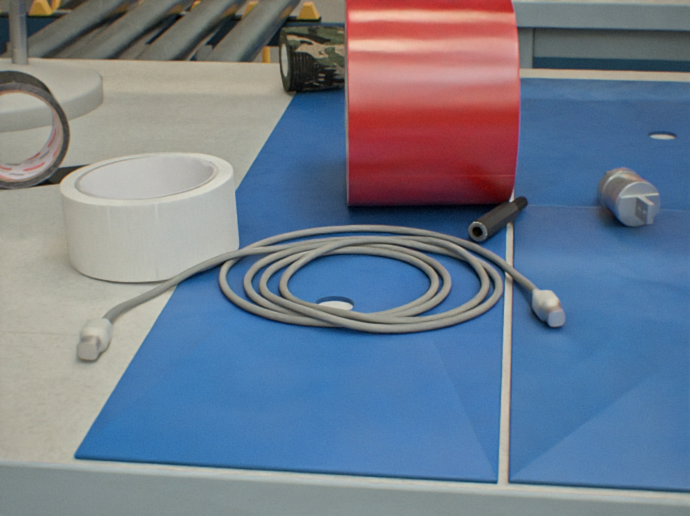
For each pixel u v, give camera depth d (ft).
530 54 5.094
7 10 14.782
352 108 2.563
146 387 2.059
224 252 2.523
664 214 2.764
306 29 3.657
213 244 2.492
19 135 3.377
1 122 3.392
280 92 3.747
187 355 2.163
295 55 3.610
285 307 2.292
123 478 1.856
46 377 2.115
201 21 6.232
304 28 3.662
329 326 2.253
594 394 2.024
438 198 2.709
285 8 6.672
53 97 2.937
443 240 2.554
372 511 1.825
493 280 2.428
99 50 5.668
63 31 6.056
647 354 2.151
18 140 3.336
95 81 3.635
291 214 2.782
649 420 1.947
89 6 6.507
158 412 1.983
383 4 2.642
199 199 2.442
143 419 1.964
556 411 1.976
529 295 2.378
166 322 2.283
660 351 2.161
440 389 2.045
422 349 2.176
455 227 2.702
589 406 1.989
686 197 2.862
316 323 2.253
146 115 3.538
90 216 2.435
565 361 2.130
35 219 2.797
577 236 2.649
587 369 2.103
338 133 3.331
